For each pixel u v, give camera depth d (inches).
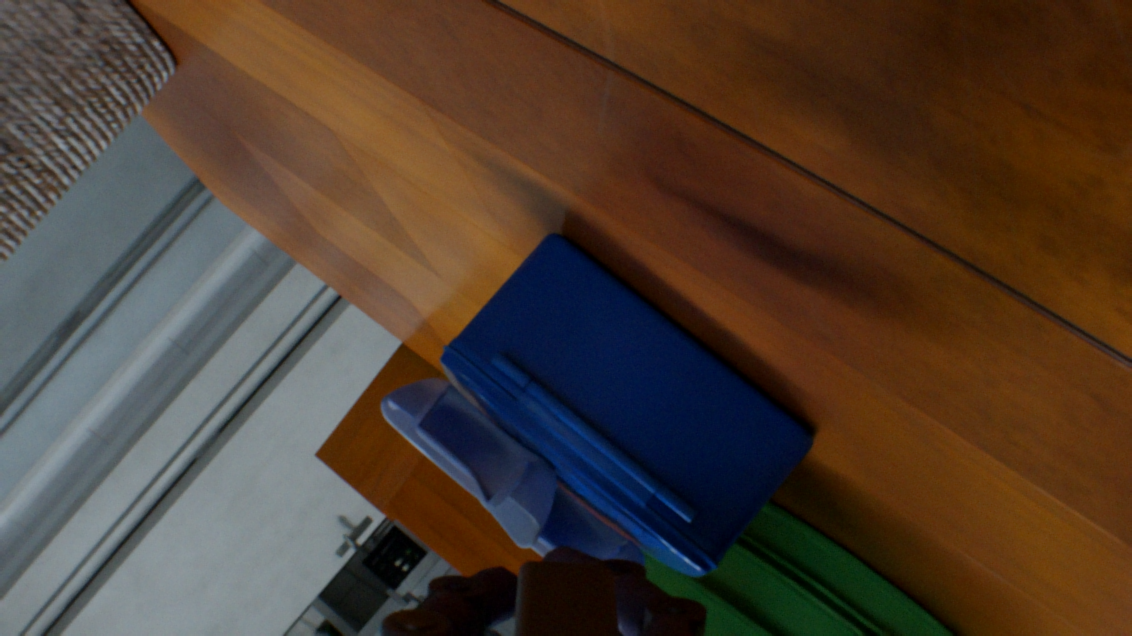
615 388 13.72
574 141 11.48
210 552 142.95
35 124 20.85
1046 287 7.60
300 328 138.22
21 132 20.68
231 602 149.72
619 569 10.75
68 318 130.03
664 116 9.60
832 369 11.71
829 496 15.76
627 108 9.97
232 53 18.73
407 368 35.02
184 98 25.91
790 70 7.66
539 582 7.82
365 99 15.47
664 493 13.30
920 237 8.34
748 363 13.45
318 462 149.02
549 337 13.83
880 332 10.14
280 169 24.67
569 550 11.15
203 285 129.88
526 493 13.96
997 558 12.92
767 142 8.73
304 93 17.56
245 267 133.26
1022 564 12.48
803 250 9.87
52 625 138.48
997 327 8.54
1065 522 10.65
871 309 9.88
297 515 150.86
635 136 10.35
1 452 126.08
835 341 11.04
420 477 33.95
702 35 8.08
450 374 14.18
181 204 133.56
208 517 140.03
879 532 15.49
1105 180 6.24
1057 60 5.74
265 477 143.68
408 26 12.00
